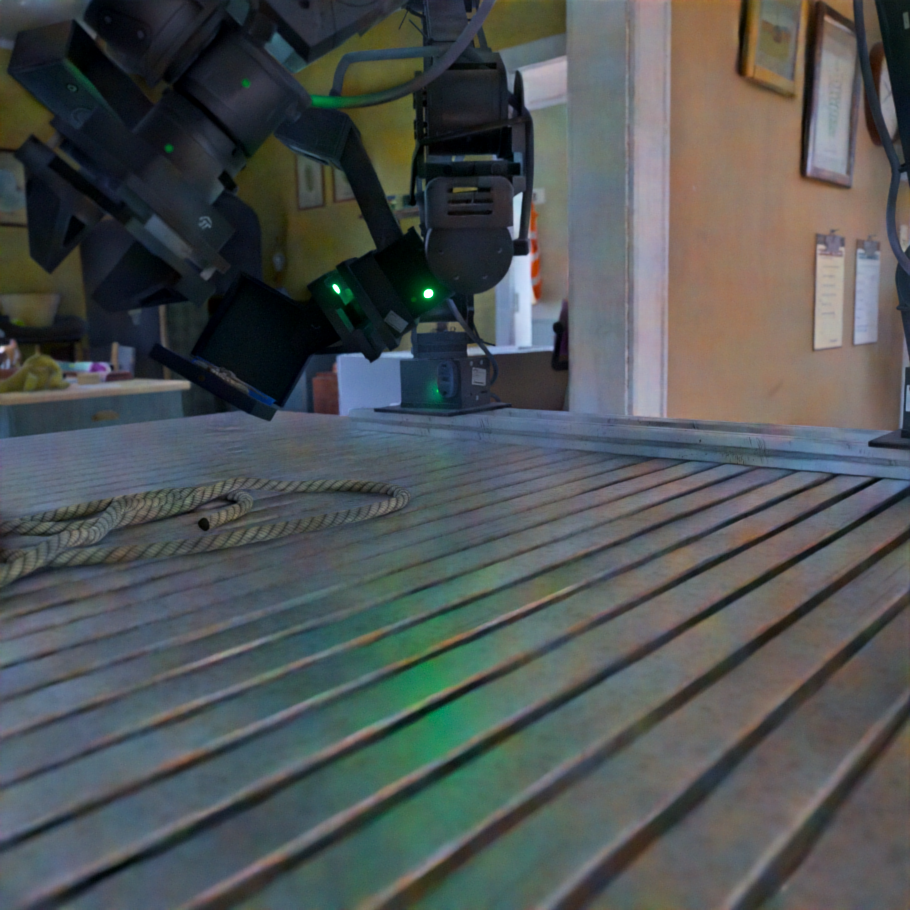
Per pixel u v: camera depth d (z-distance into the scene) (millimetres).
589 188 1718
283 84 506
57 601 531
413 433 1221
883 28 738
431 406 1214
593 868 263
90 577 586
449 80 609
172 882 259
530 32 3802
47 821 296
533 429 1087
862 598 493
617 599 503
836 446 853
